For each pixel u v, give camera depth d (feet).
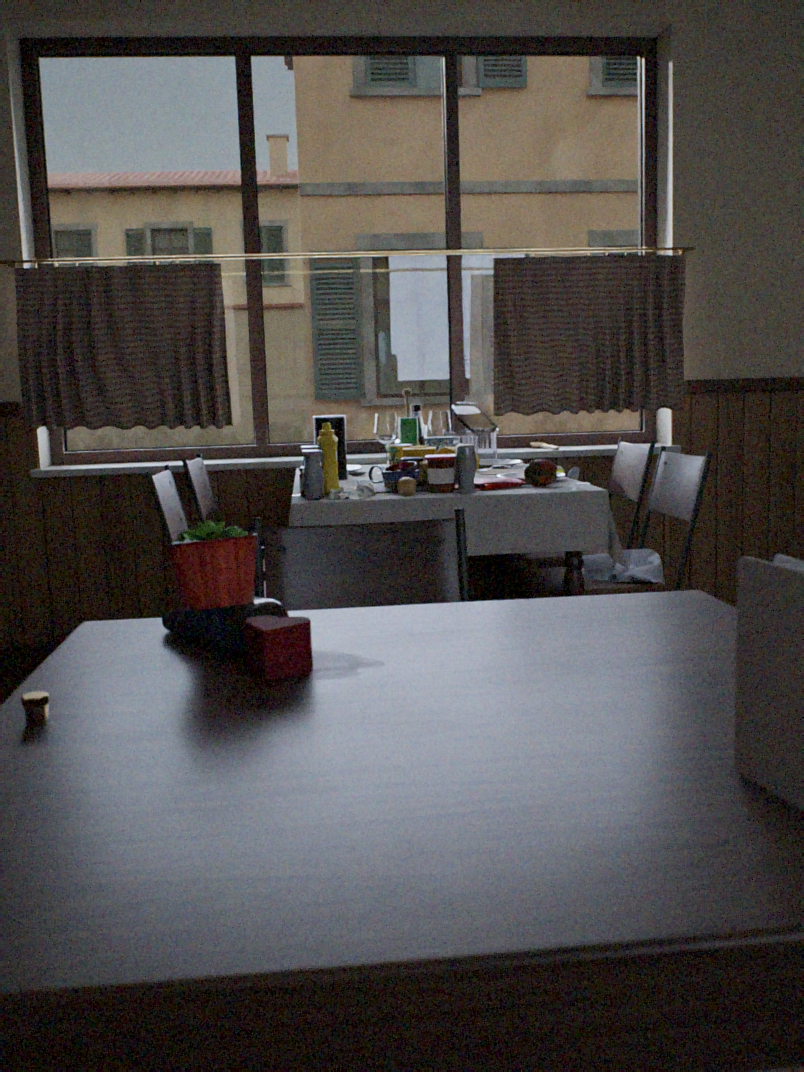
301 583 5.164
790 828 1.952
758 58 12.032
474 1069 1.740
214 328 11.651
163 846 1.964
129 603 12.207
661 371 12.327
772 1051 1.794
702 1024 1.772
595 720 2.626
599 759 2.351
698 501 9.038
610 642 3.417
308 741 2.537
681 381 12.334
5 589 12.037
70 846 1.975
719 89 12.038
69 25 11.381
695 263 12.305
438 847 1.924
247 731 2.627
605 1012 1.750
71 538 12.032
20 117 11.643
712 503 12.756
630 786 2.186
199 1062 1.688
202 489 11.090
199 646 3.542
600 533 8.355
